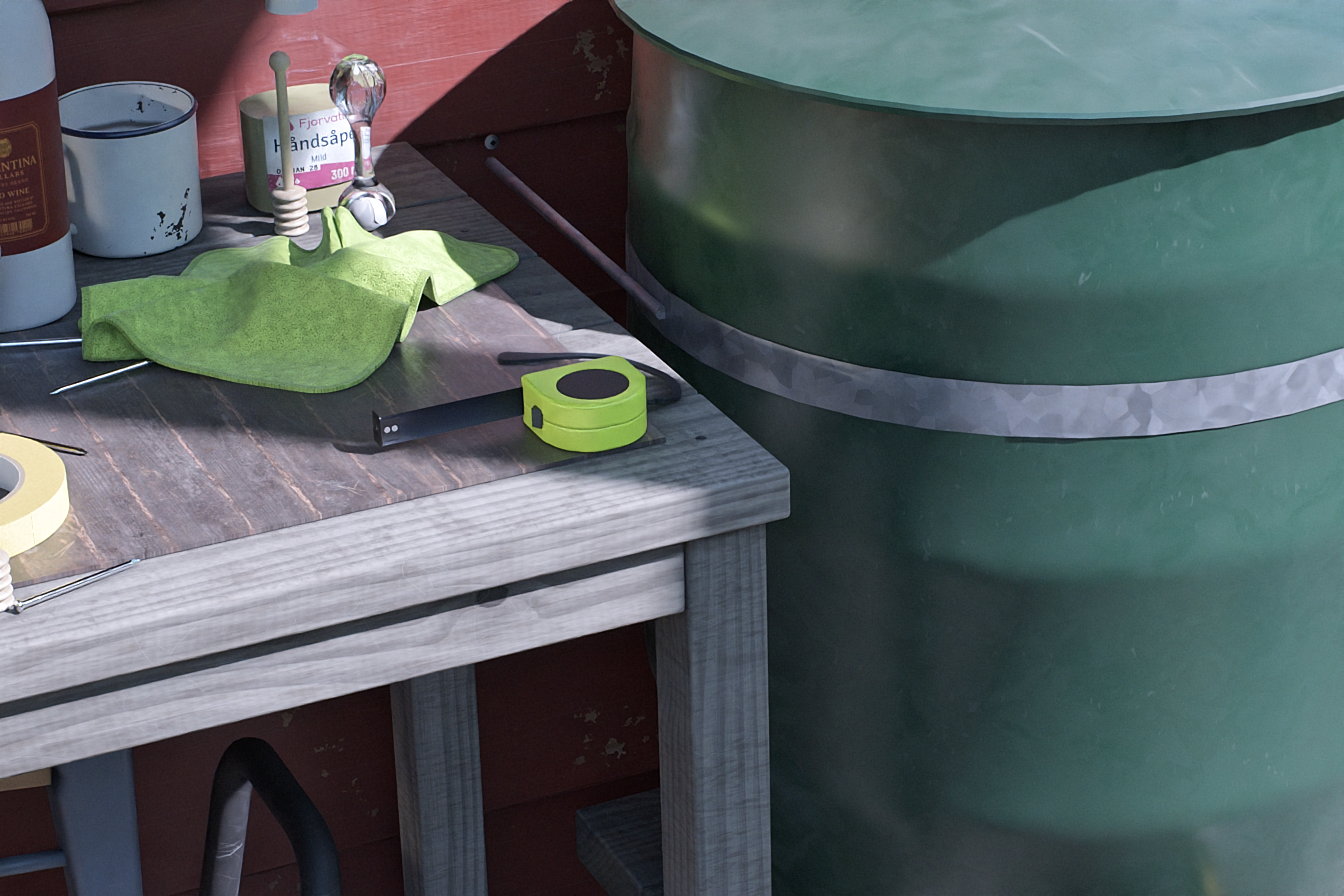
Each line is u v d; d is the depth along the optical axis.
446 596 1.675
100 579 1.645
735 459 1.744
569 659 2.407
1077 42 1.824
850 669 1.953
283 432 1.779
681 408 1.801
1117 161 1.792
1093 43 1.822
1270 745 1.963
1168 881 1.992
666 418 1.790
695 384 1.964
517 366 1.846
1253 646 1.925
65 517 1.696
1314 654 1.949
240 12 2.114
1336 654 1.960
